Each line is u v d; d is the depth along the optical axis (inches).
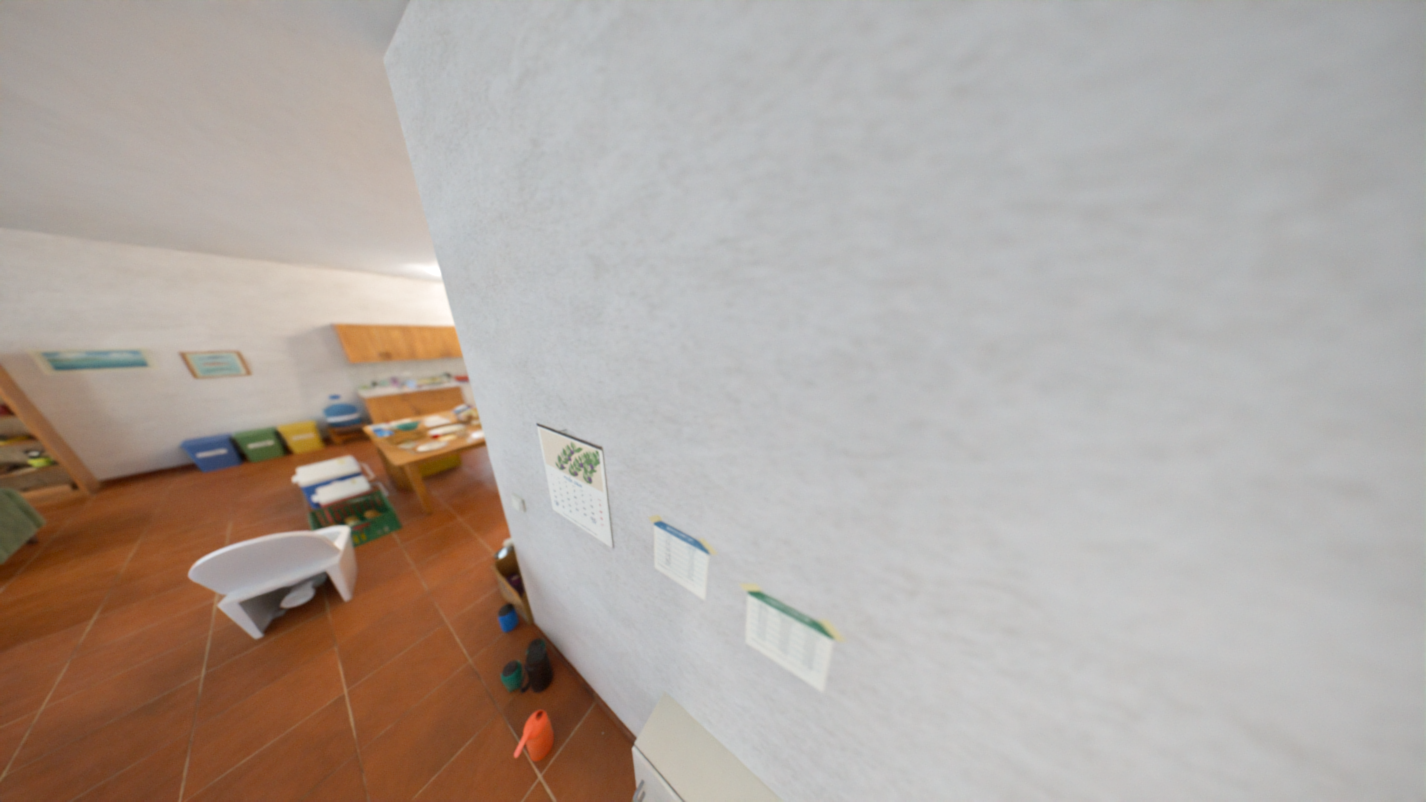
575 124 16.35
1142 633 9.14
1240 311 6.76
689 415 17.55
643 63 13.17
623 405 20.95
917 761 15.16
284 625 54.94
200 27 24.48
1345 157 5.71
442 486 103.48
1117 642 9.53
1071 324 8.24
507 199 22.04
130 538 75.86
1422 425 5.99
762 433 15.00
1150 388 7.78
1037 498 9.67
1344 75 5.53
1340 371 6.31
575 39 14.83
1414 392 5.95
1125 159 7.06
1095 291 7.85
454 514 88.28
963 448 10.42
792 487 14.87
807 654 17.44
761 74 10.76
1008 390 9.35
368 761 38.09
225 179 50.74
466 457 126.69
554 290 21.85
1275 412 6.86
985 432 9.96
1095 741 10.60
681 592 23.40
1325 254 6.06
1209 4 6.03
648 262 16.12
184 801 34.62
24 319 86.30
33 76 29.84
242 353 117.58
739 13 10.63
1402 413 6.07
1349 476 6.57
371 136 38.25
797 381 13.19
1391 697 7.03
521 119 18.74
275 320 122.66
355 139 38.95
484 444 98.19
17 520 68.76
